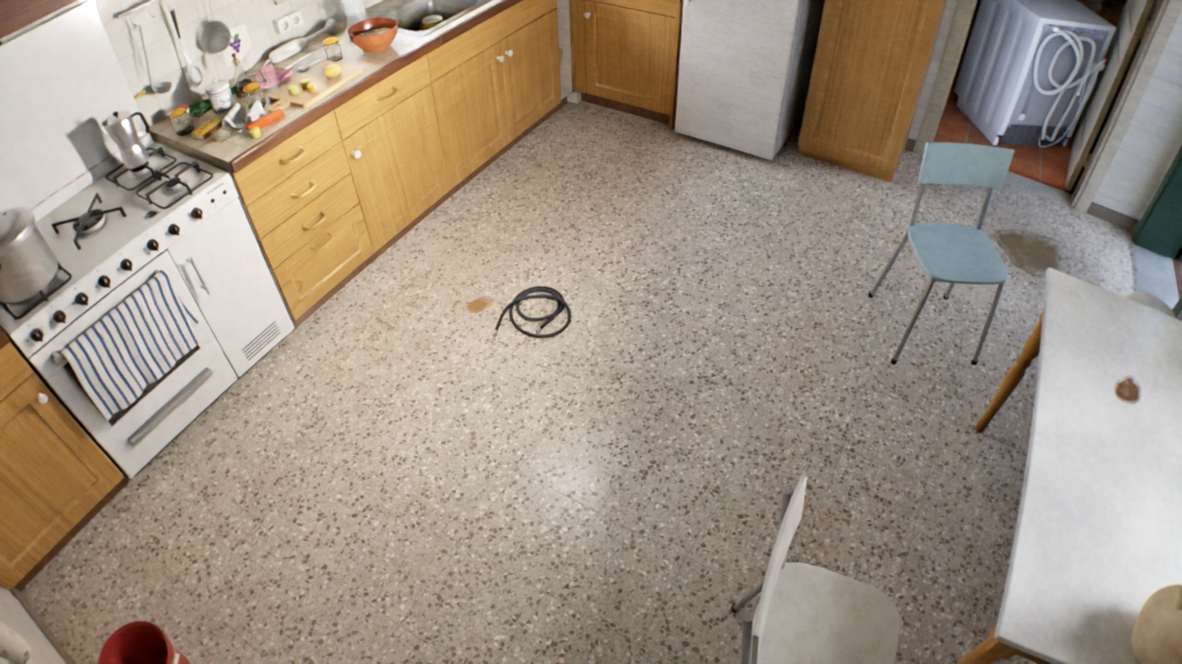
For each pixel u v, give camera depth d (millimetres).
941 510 2201
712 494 2283
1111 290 2972
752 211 3395
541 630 1962
